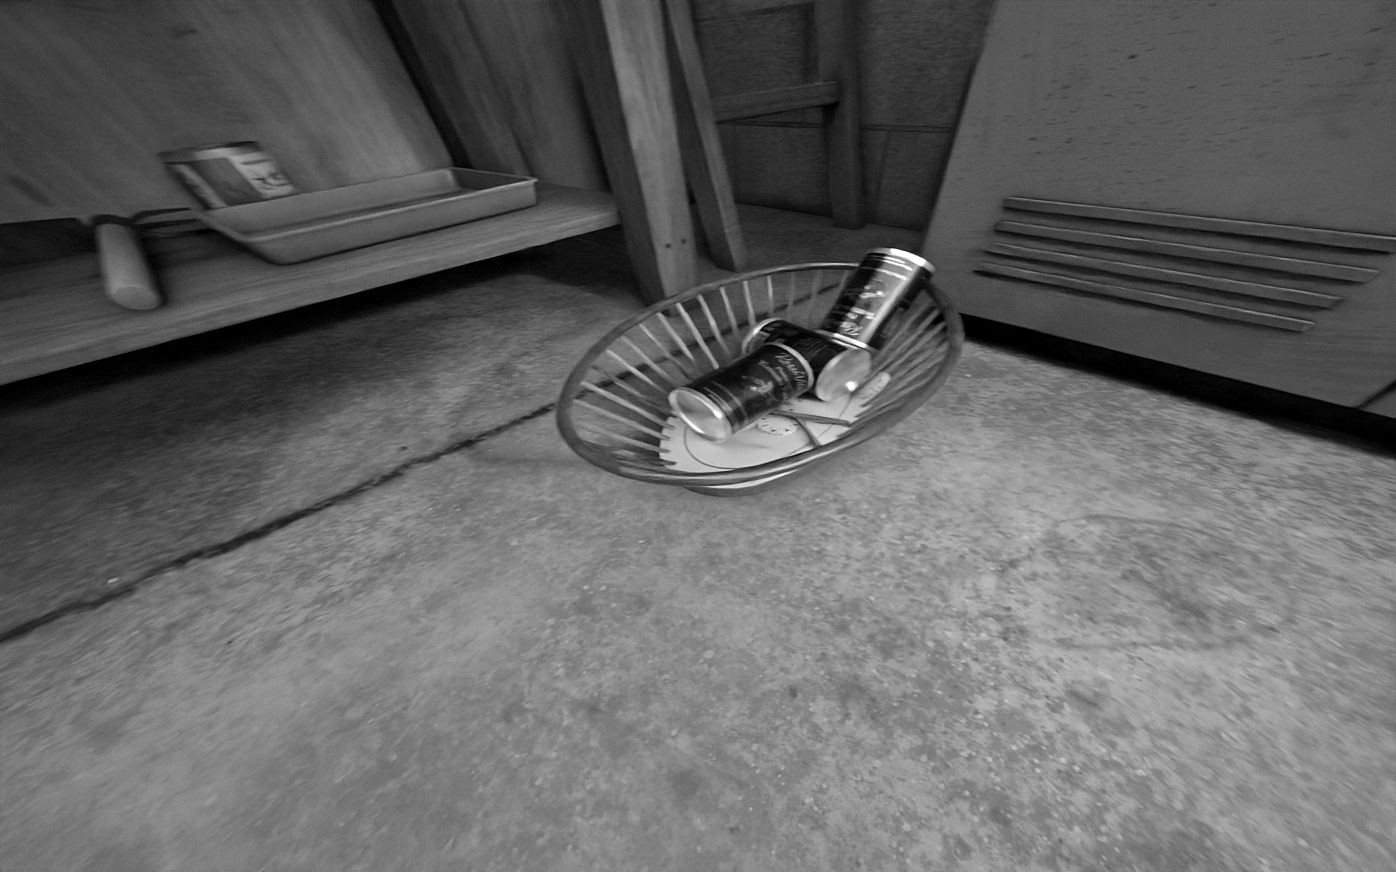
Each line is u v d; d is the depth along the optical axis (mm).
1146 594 316
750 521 386
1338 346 355
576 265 902
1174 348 426
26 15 519
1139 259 399
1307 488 377
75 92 567
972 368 542
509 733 274
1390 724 251
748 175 1120
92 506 450
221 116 648
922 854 223
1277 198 325
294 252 503
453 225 594
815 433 443
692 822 237
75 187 609
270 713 291
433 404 553
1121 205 383
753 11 863
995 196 439
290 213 647
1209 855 216
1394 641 283
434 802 250
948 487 402
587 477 439
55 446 534
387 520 413
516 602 341
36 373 377
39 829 252
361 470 467
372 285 486
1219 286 374
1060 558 342
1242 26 288
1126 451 422
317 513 424
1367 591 308
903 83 783
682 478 279
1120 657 286
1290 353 376
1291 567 325
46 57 542
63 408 600
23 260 579
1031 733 258
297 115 692
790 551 361
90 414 584
